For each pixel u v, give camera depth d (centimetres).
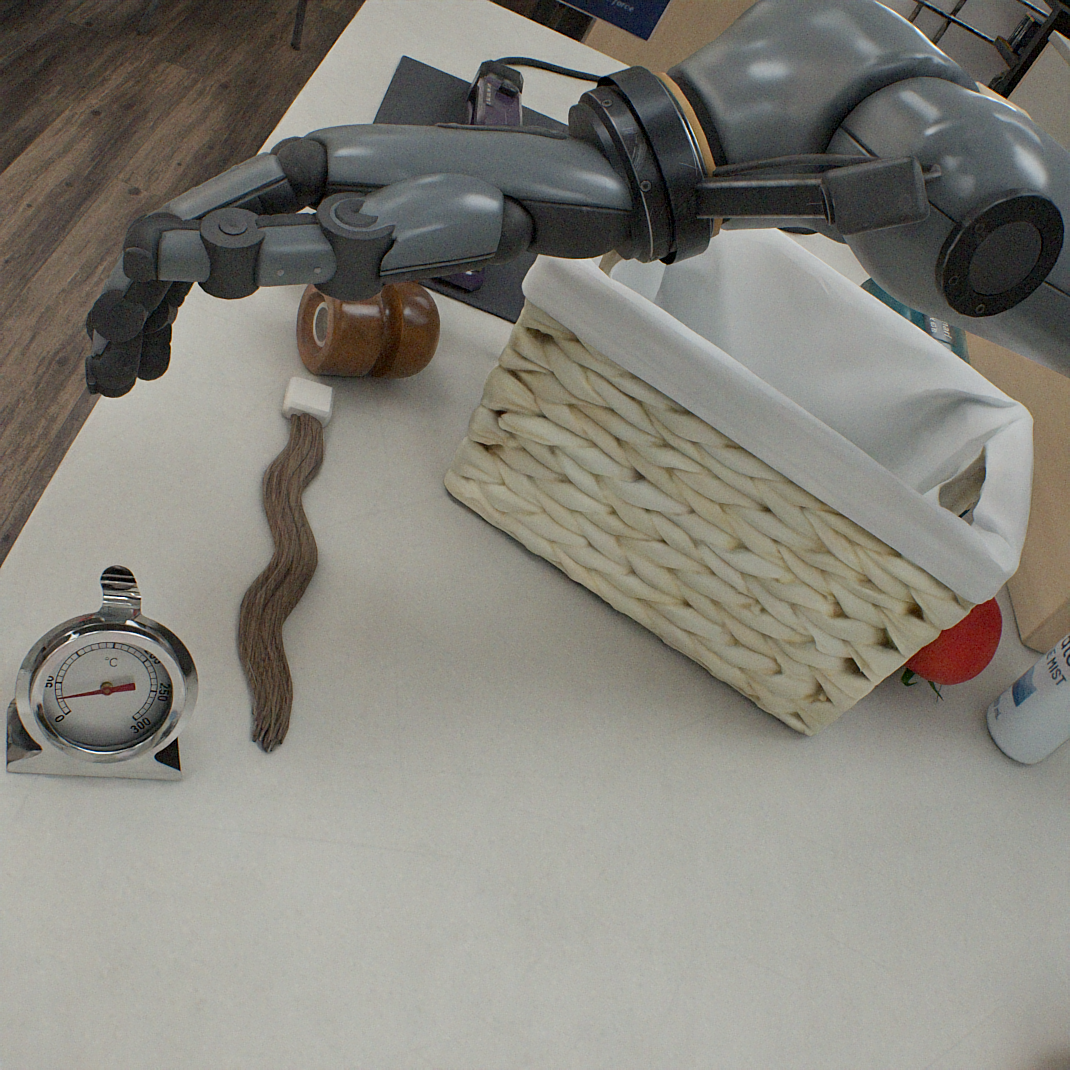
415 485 56.2
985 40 432.1
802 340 58.8
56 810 37.9
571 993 41.8
